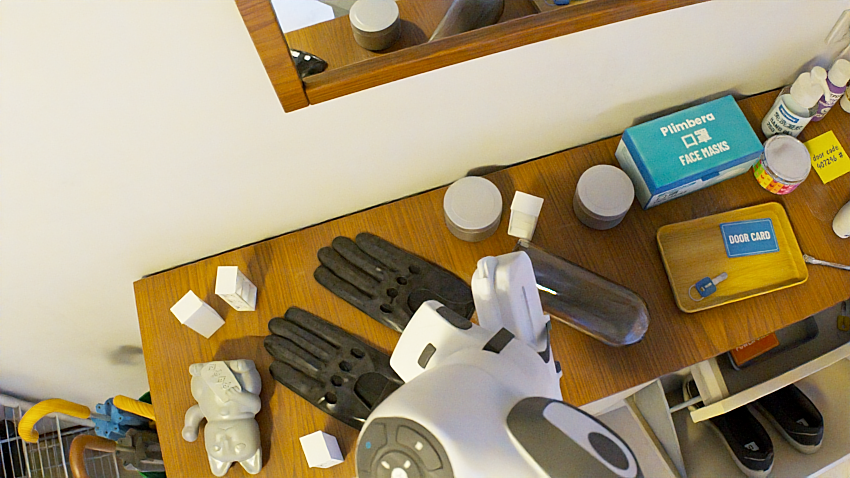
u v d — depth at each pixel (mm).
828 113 992
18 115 576
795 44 915
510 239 942
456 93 788
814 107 908
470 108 828
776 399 1137
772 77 998
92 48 538
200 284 944
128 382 1456
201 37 574
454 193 915
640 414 1277
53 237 794
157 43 562
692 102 998
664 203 948
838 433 1087
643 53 824
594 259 922
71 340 1125
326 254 941
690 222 911
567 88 852
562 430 379
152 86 610
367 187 939
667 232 922
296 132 761
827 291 878
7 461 1383
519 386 447
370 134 814
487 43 684
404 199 976
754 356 978
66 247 827
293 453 844
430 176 967
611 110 944
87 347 1179
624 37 778
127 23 527
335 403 851
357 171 889
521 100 846
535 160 988
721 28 818
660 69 874
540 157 1019
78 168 685
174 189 788
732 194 947
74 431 1679
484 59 740
